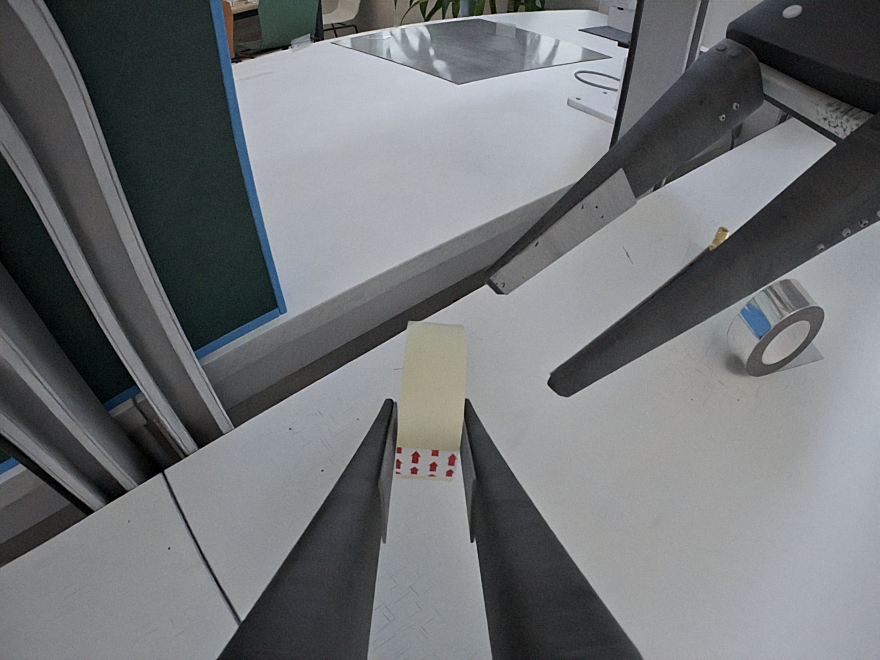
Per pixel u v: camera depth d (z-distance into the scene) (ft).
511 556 0.273
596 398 1.177
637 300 1.426
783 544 0.887
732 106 0.479
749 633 0.762
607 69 3.174
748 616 0.786
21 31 0.489
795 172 2.228
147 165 0.845
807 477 0.999
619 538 0.930
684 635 0.776
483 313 1.372
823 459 1.031
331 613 0.221
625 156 0.499
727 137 2.917
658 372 1.235
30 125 0.547
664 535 0.928
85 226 0.696
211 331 1.209
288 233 1.624
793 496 0.967
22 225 0.718
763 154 2.342
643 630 0.791
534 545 0.281
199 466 1.018
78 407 0.817
